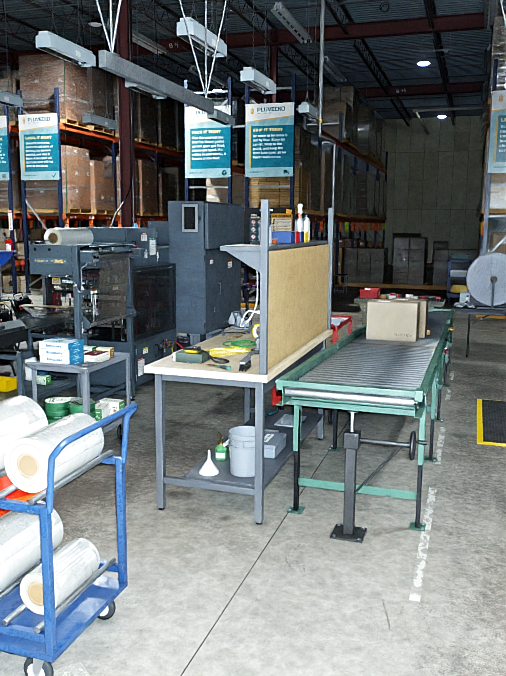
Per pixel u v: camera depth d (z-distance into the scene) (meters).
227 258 8.132
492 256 8.650
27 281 16.204
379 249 18.723
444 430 5.748
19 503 2.383
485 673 2.628
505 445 5.355
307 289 4.645
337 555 3.558
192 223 7.389
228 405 6.491
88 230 6.208
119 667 2.646
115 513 4.052
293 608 3.063
